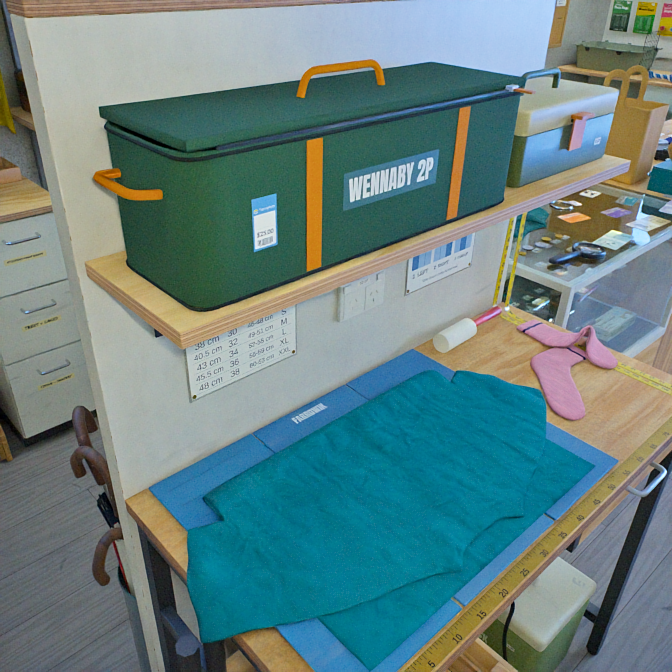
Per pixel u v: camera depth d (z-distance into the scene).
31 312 2.087
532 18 1.213
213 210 0.640
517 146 1.033
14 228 1.981
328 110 0.715
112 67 0.725
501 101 0.891
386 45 0.991
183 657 0.807
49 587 1.859
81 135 0.732
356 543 0.905
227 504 0.954
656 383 1.298
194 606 0.842
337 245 0.780
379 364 1.329
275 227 0.700
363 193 0.774
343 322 1.192
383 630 0.796
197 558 0.879
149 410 0.960
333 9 0.898
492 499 0.982
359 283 1.164
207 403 1.036
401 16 0.988
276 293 0.733
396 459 1.055
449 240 0.919
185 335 0.660
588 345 1.367
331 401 1.200
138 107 0.705
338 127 0.706
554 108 1.044
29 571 1.904
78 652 1.693
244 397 1.090
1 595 1.833
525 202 1.022
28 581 1.874
